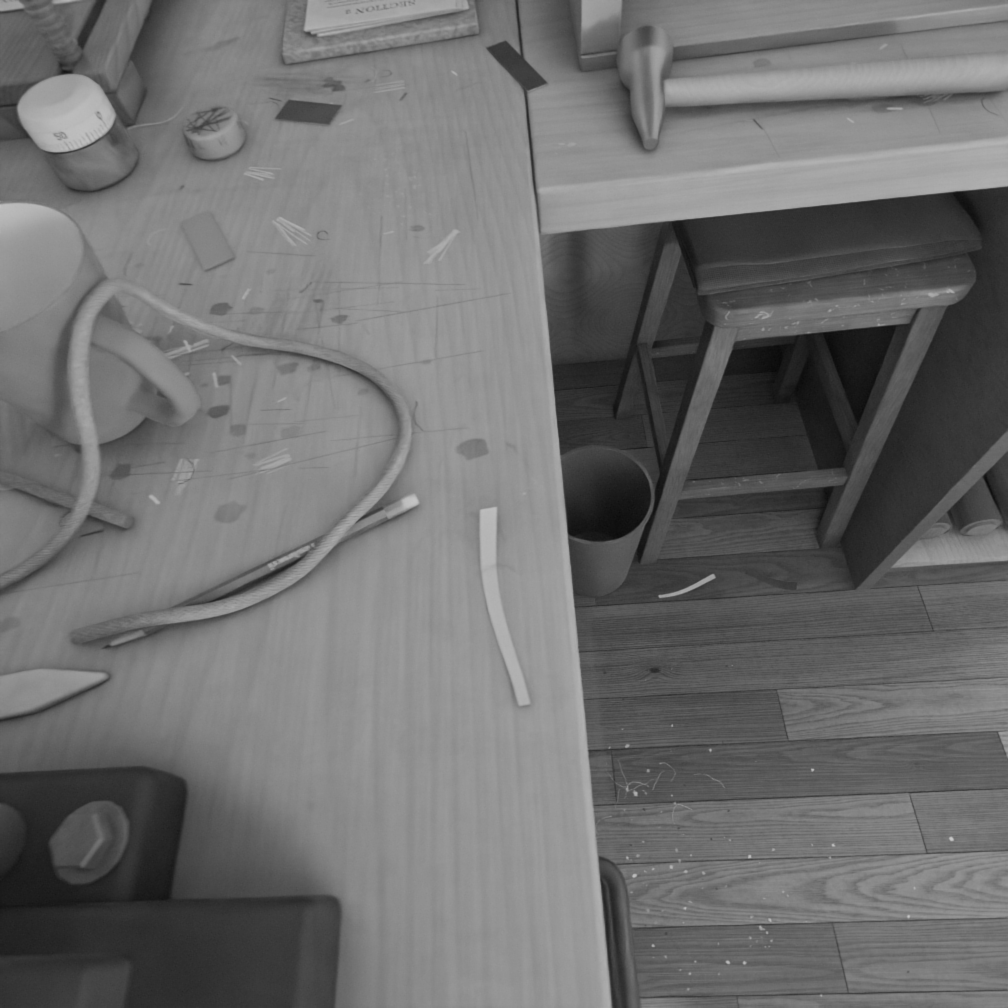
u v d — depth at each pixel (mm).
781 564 1269
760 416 1428
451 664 326
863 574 1192
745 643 1206
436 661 328
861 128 481
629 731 1156
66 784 279
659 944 1008
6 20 599
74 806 274
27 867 265
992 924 978
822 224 803
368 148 529
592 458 1139
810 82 480
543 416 390
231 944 236
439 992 265
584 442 1443
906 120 480
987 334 821
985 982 948
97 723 331
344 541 365
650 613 1250
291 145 542
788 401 1430
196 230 500
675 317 1431
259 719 323
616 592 1276
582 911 272
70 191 543
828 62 521
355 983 269
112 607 360
